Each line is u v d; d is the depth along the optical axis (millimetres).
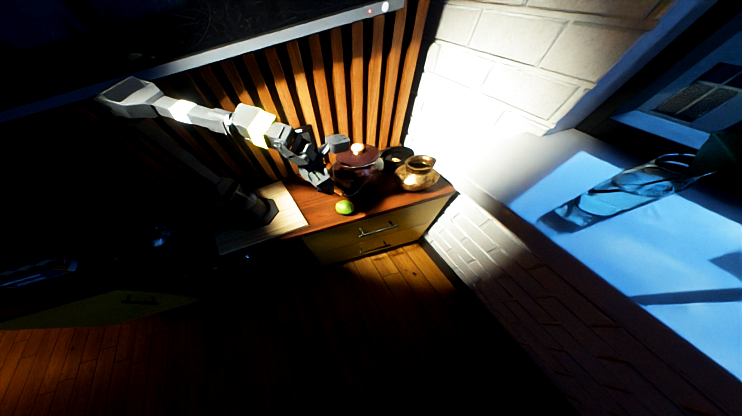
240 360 987
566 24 323
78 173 606
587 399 602
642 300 243
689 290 241
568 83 350
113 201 731
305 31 405
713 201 292
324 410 835
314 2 373
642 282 253
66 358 1134
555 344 618
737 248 256
